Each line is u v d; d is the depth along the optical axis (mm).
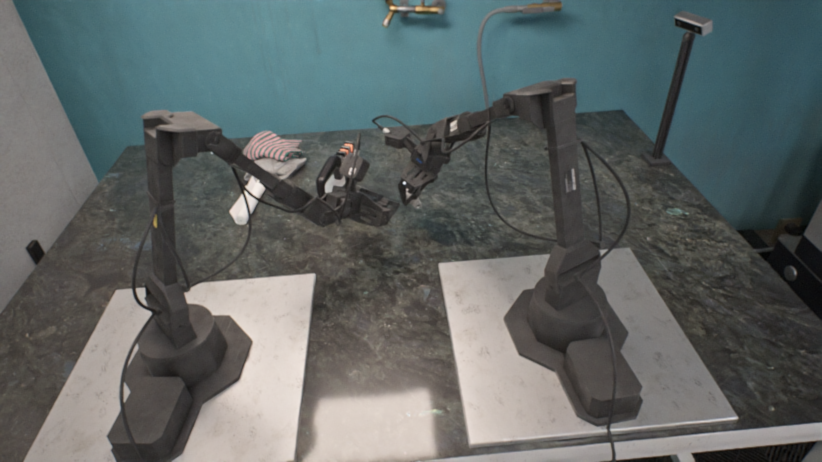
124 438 761
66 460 795
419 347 957
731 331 955
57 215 1489
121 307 1054
